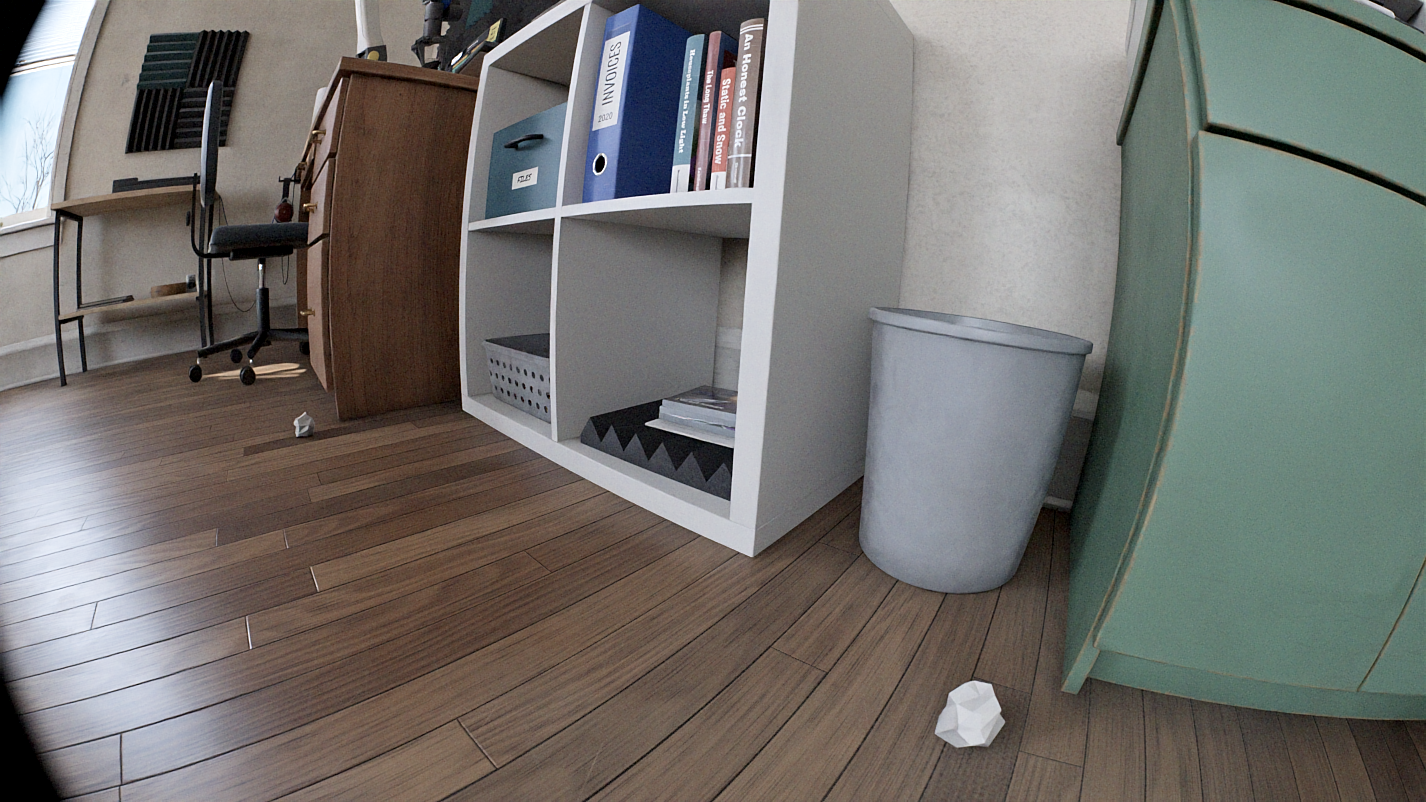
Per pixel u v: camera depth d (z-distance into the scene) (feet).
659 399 2.982
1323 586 0.551
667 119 2.206
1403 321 0.389
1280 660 0.609
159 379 2.546
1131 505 0.981
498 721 0.866
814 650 1.279
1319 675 0.519
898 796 0.782
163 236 3.159
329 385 2.440
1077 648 1.050
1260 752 0.577
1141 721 0.856
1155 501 0.836
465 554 1.501
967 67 2.175
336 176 2.143
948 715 0.946
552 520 1.849
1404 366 0.397
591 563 1.601
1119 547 0.984
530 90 2.814
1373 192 0.393
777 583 1.607
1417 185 0.288
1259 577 0.672
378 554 1.359
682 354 3.081
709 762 0.871
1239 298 0.675
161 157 2.729
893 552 1.644
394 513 1.646
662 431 2.308
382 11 5.143
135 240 2.698
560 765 0.793
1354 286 0.478
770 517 1.808
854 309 2.095
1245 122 0.580
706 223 2.308
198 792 0.267
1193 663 0.768
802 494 2.006
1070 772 0.763
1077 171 1.983
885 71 1.979
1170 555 0.816
